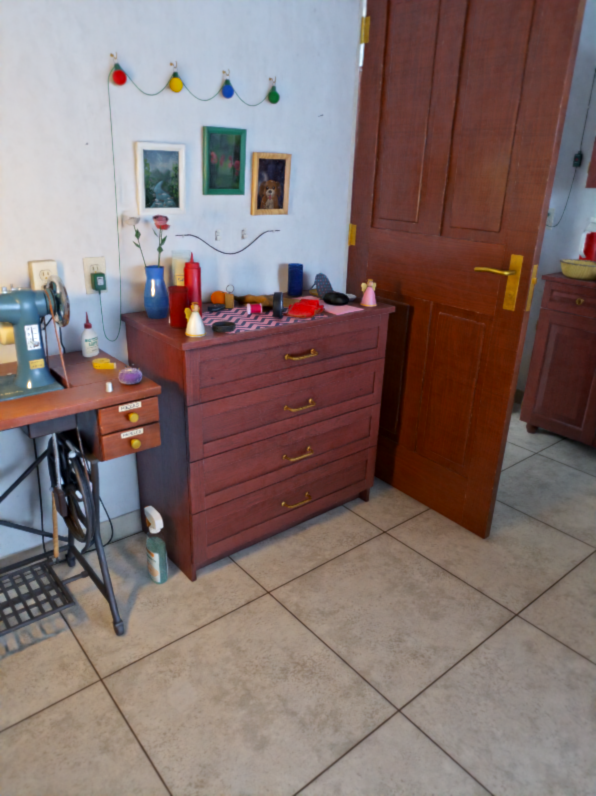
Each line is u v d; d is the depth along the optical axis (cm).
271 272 225.6
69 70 160.0
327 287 228.4
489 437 209.8
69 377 158.1
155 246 191.7
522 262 185.8
